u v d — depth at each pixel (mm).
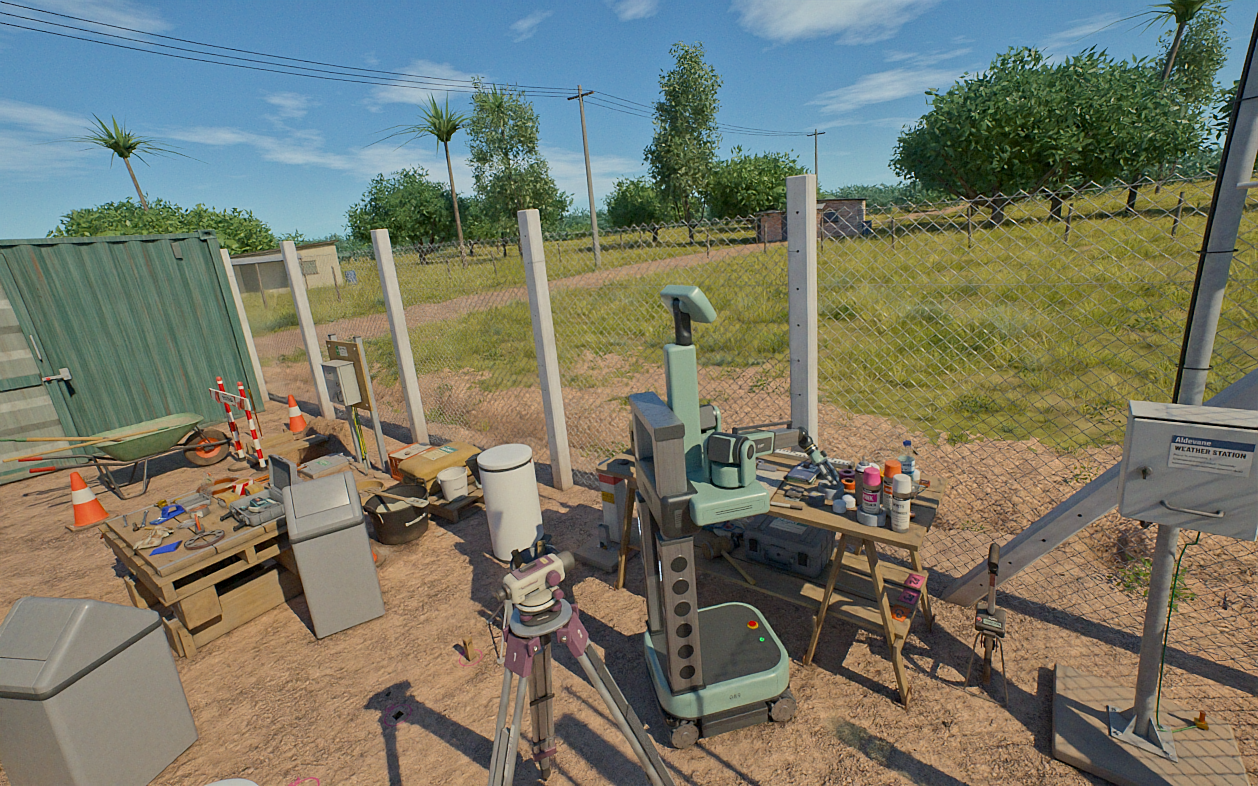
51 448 6150
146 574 3037
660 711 2315
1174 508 1707
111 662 2241
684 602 2108
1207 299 1712
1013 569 2707
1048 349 7033
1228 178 1634
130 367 6714
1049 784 2036
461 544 3934
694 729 2243
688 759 2221
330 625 3107
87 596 3781
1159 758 2055
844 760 2162
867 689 2461
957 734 2230
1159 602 1978
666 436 1934
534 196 41255
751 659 2337
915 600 2520
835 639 2757
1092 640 2632
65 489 5676
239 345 7504
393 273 5423
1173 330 7264
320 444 6196
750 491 1982
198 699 2791
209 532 3228
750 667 2296
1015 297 10266
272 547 3334
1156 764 2036
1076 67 25001
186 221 35023
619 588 3283
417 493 4288
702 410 2300
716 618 2594
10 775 2244
